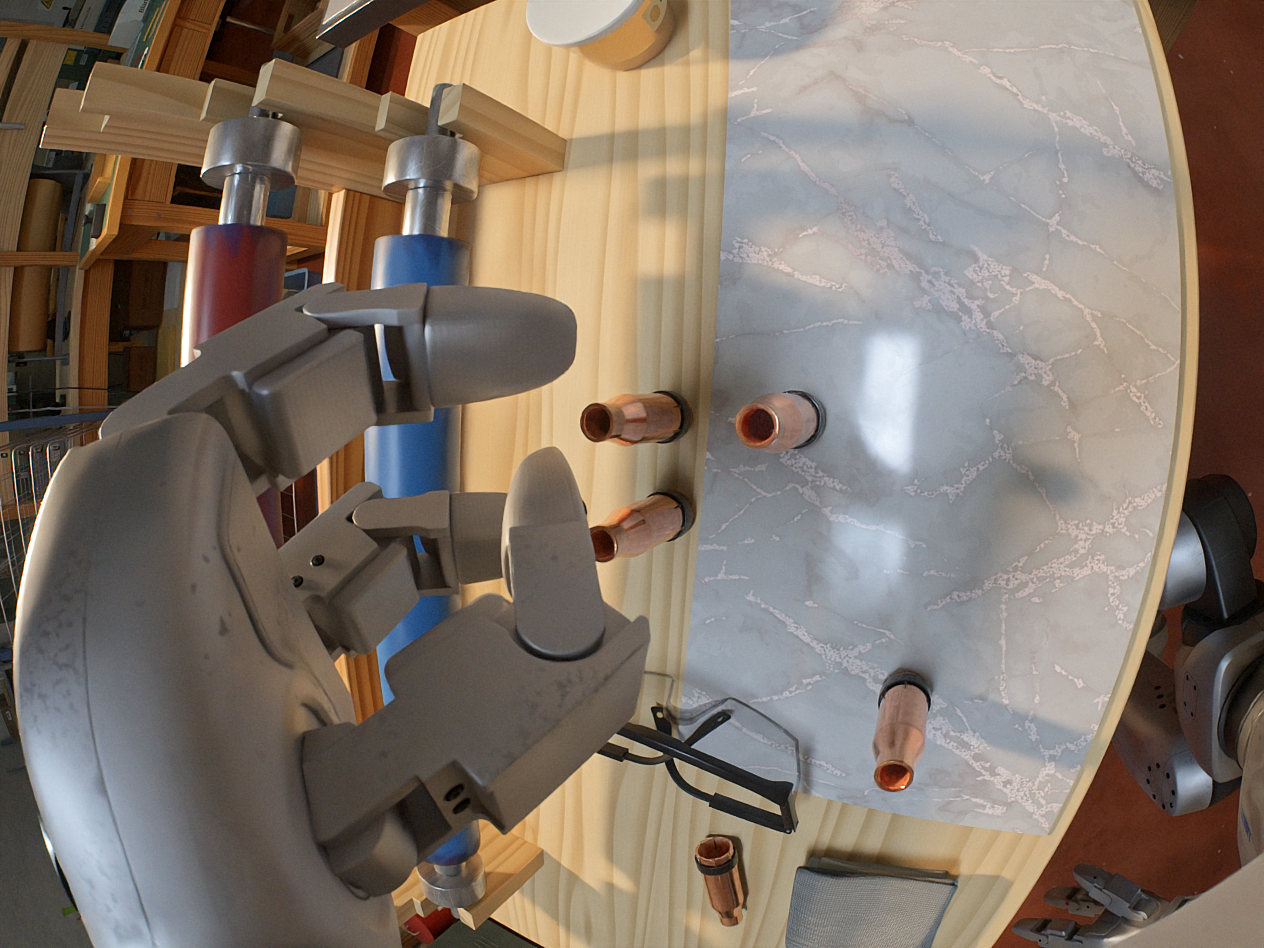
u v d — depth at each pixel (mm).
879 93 227
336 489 368
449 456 275
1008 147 204
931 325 236
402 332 111
